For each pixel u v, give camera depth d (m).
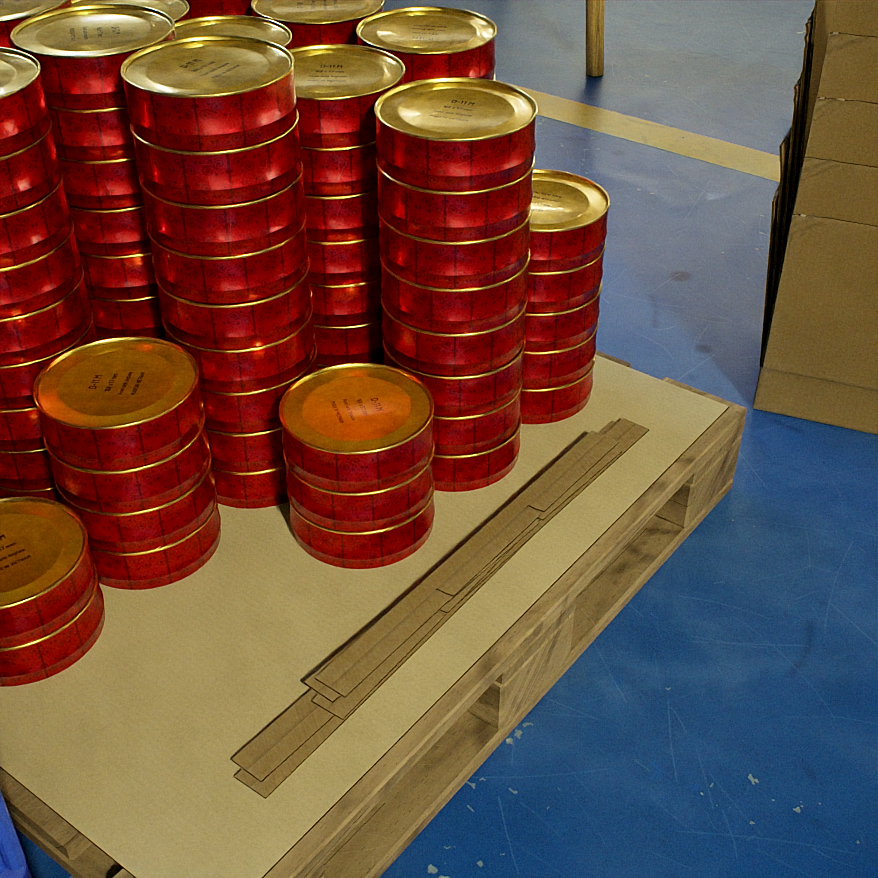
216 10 1.539
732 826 1.237
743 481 1.690
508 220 1.240
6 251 1.180
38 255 1.206
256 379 1.305
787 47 3.131
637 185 2.465
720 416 1.571
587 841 1.223
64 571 1.176
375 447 1.241
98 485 1.216
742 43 3.157
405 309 1.308
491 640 1.248
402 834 1.205
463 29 1.435
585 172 2.516
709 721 1.347
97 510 1.239
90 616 1.225
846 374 1.729
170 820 1.074
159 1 1.522
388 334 1.360
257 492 1.403
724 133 2.679
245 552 1.358
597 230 1.413
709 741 1.325
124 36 1.247
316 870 1.064
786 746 1.319
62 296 1.254
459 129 1.192
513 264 1.282
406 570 1.333
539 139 2.655
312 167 1.300
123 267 1.338
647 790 1.273
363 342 1.444
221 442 1.359
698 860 1.206
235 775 1.109
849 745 1.320
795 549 1.576
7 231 1.170
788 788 1.275
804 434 1.778
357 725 1.159
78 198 1.290
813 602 1.497
